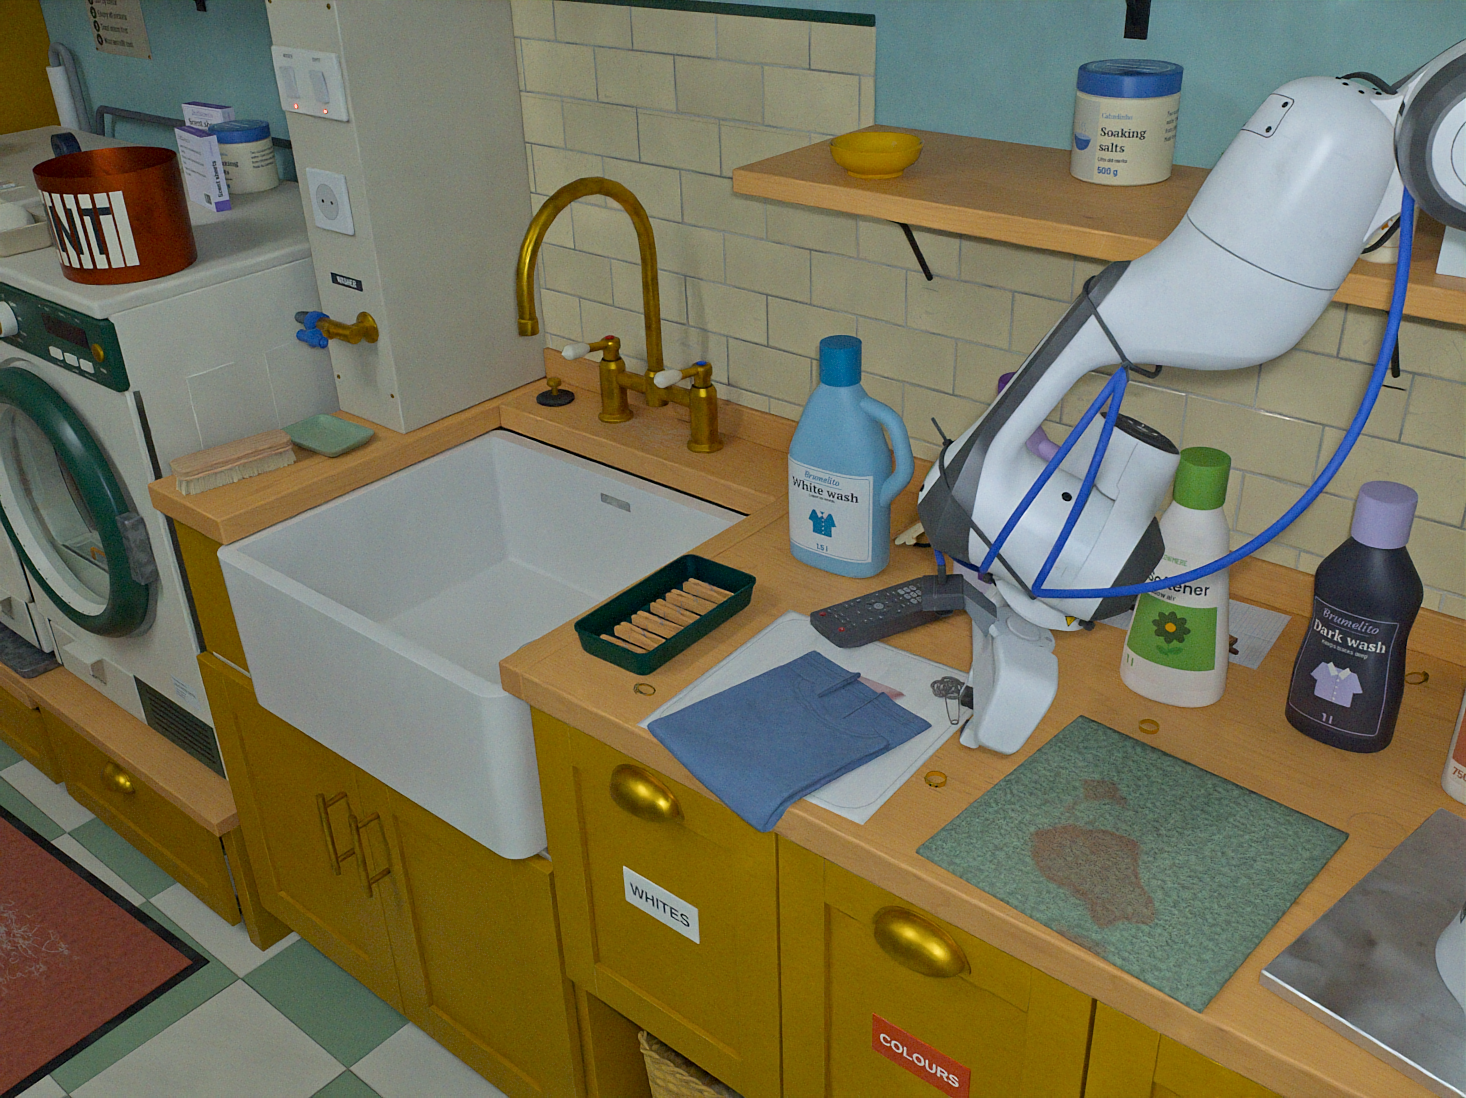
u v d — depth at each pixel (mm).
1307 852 1186
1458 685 1404
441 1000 1997
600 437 2018
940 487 1026
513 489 2156
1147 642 1374
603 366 2029
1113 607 1018
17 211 2057
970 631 1523
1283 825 1217
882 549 1625
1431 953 1066
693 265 1933
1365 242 865
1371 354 1375
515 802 1590
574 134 1985
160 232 1915
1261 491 1510
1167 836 1211
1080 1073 1159
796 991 1384
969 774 1302
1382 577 1229
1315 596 1286
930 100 1595
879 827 1240
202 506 1858
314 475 1934
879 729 1361
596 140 1961
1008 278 1611
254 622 1828
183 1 2519
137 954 2360
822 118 1694
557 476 2069
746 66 1738
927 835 1228
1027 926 1127
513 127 2037
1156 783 1275
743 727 1360
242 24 2427
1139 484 1037
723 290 1915
